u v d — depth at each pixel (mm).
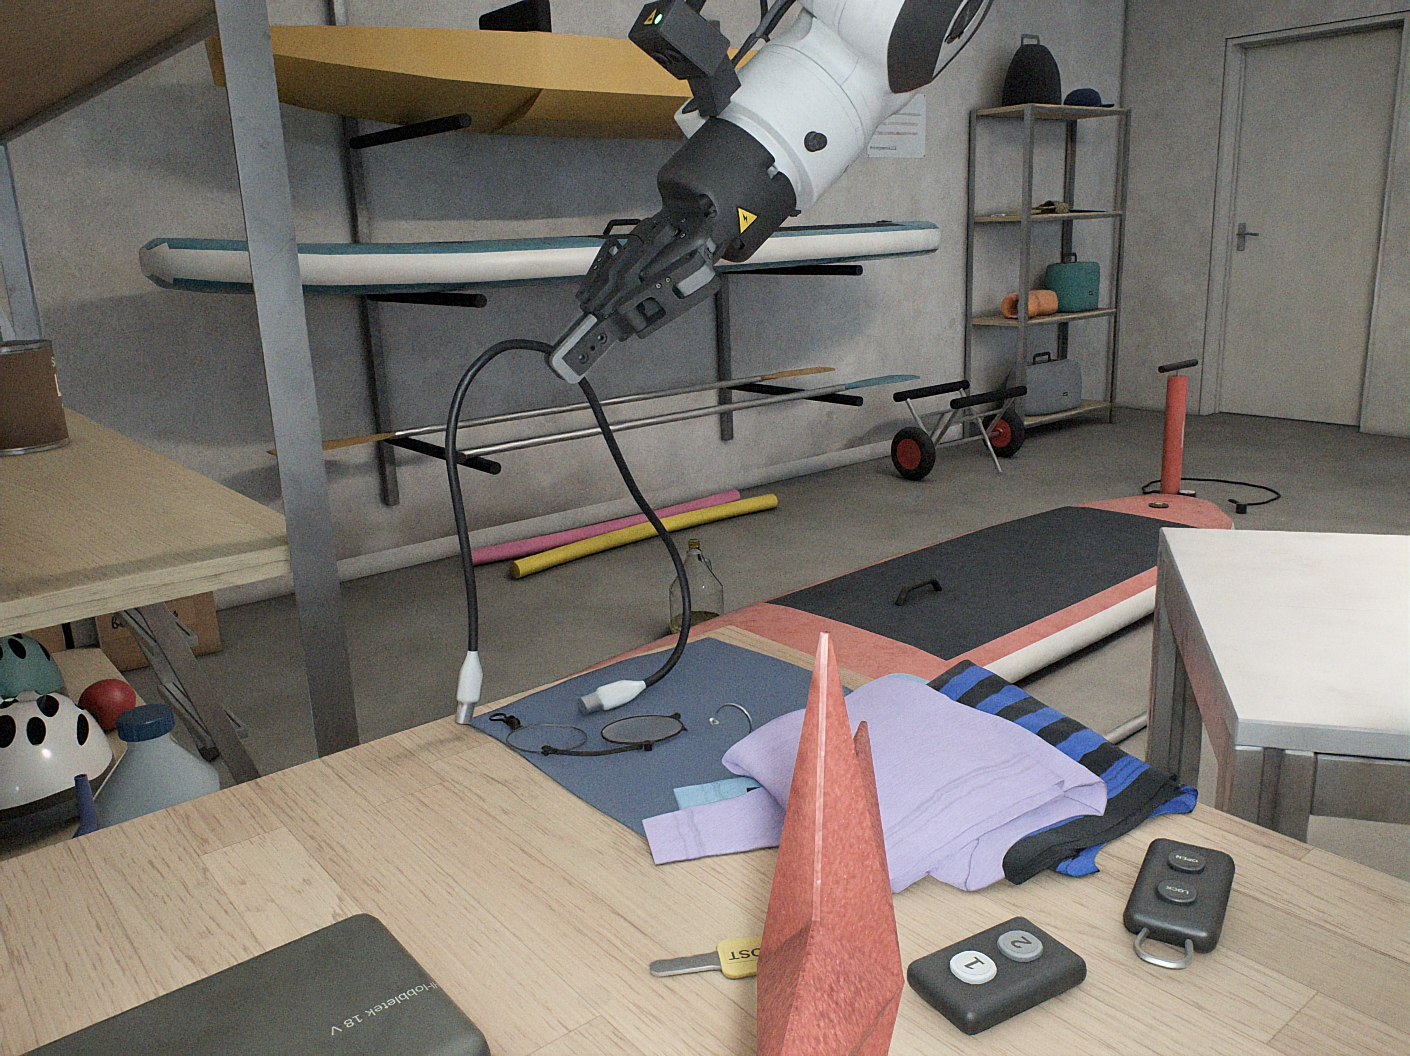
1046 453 5643
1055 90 5583
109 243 3356
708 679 727
